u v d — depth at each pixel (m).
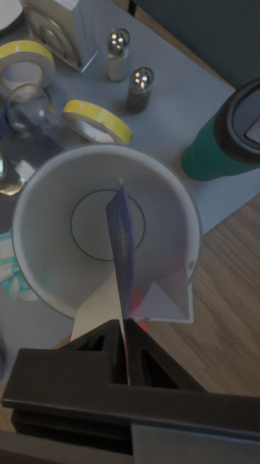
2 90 0.431
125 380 0.089
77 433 0.060
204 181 0.360
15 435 0.061
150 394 0.054
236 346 0.938
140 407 0.052
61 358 0.069
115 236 0.102
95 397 0.057
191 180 0.366
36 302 0.455
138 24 0.395
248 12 0.362
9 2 0.464
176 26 0.482
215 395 0.050
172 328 1.018
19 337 0.467
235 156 0.215
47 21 0.377
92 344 0.091
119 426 0.058
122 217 0.136
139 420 0.051
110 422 0.054
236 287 0.940
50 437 0.065
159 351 0.088
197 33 0.454
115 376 0.067
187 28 0.465
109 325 0.102
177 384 0.076
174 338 1.015
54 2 0.316
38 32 0.441
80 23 0.333
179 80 0.373
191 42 0.478
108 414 0.053
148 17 1.062
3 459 0.051
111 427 0.058
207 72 0.359
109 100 0.410
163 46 0.381
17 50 0.344
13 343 0.472
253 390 0.918
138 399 0.054
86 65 0.421
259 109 0.205
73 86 0.433
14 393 0.064
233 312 0.943
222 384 0.953
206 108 0.359
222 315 0.955
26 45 0.346
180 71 0.372
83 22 0.336
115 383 0.065
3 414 1.305
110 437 0.057
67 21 0.332
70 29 0.344
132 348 0.092
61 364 0.068
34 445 0.058
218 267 0.961
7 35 0.483
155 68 0.385
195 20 0.440
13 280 0.457
